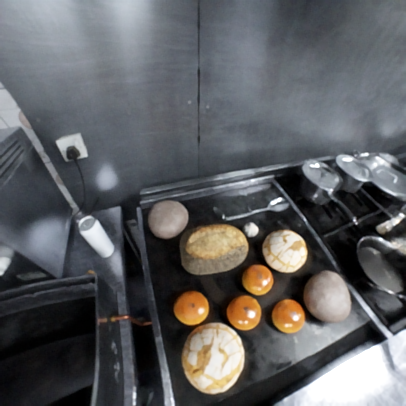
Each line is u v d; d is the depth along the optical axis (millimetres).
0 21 358
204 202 810
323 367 408
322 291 461
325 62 641
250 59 579
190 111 672
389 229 622
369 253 585
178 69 551
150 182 851
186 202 809
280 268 569
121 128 637
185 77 576
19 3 349
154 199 771
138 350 897
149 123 658
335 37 579
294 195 891
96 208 859
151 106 616
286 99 733
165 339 451
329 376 381
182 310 472
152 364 852
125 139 672
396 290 491
